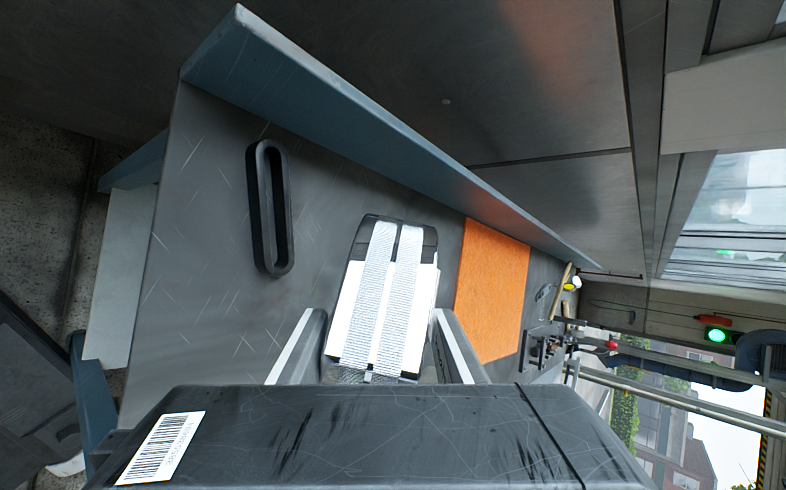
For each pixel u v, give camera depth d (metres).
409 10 0.339
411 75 0.453
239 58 0.220
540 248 1.078
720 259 2.278
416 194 0.530
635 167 0.664
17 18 0.454
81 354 0.730
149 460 0.052
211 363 0.302
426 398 0.065
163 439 0.056
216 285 0.299
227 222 0.301
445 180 0.441
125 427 0.255
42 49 0.529
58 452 0.711
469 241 0.686
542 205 1.075
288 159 0.345
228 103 0.293
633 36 0.328
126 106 0.728
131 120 0.820
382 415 0.061
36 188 0.789
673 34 0.313
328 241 0.396
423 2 0.326
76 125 0.766
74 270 0.854
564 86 0.428
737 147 0.527
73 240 0.847
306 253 0.373
